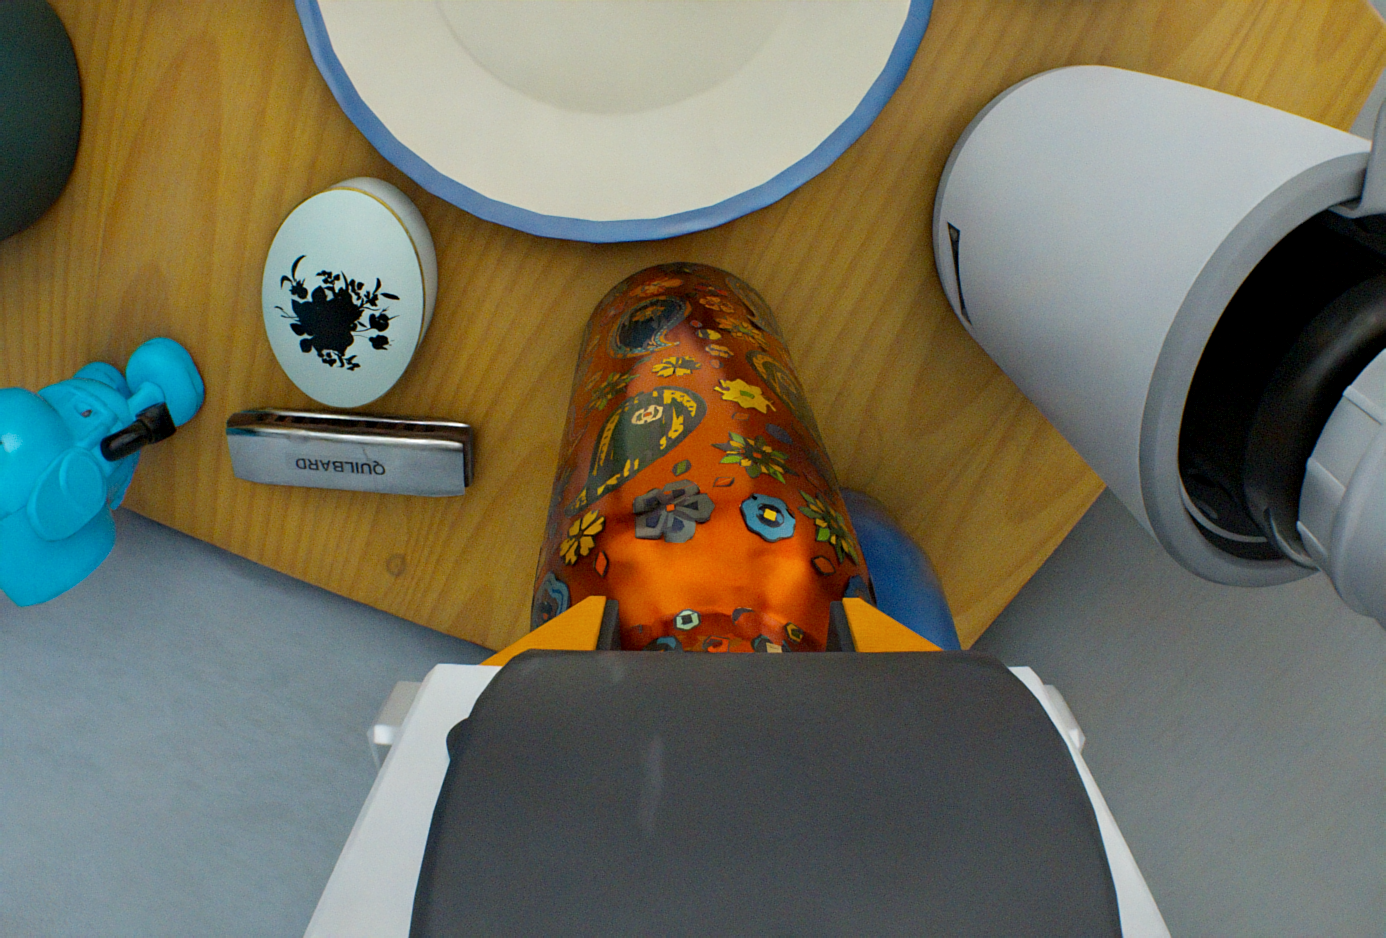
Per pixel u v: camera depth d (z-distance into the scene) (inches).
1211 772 10.50
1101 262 6.03
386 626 15.13
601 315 10.30
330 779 11.93
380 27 8.44
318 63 8.40
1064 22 8.80
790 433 7.12
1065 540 15.93
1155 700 12.17
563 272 10.85
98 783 9.70
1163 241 5.32
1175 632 12.30
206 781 10.74
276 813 10.97
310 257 9.32
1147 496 5.93
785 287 11.02
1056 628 15.25
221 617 13.27
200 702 11.74
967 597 14.29
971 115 9.61
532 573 13.77
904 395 11.98
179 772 10.60
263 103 9.28
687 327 8.64
